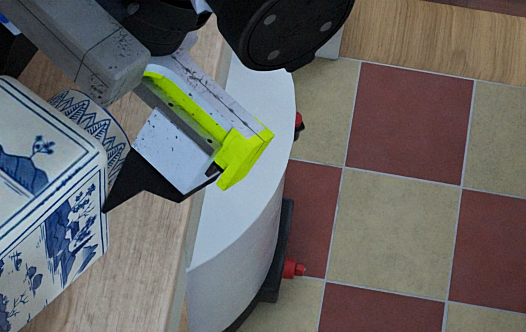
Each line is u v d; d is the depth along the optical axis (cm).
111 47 64.5
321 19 66.4
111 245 90.4
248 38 64.3
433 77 189.2
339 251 180.6
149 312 89.0
